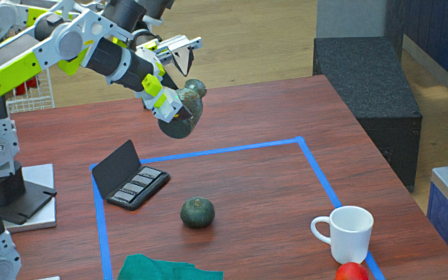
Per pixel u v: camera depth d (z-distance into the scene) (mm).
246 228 1662
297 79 2236
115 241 1634
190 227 1668
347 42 3655
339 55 3540
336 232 1515
